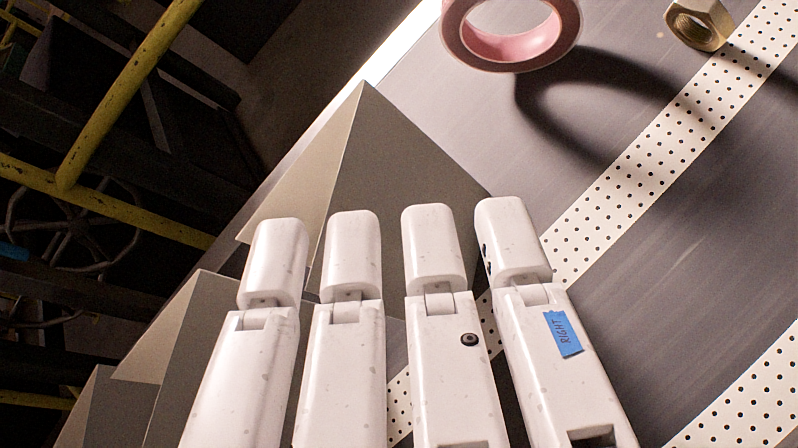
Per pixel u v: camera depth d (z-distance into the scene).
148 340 0.290
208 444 0.074
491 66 0.380
